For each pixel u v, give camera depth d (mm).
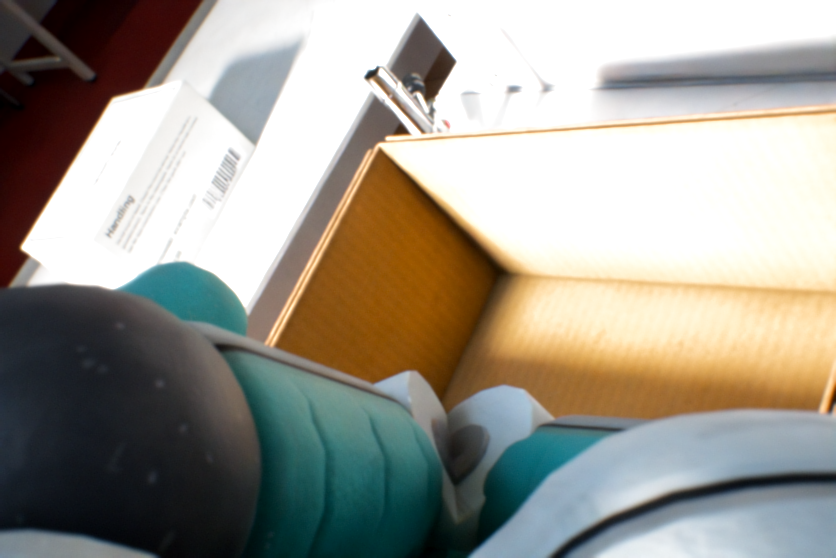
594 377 587
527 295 656
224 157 1068
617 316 603
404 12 1077
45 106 4197
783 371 520
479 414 99
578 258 616
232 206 1058
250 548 53
